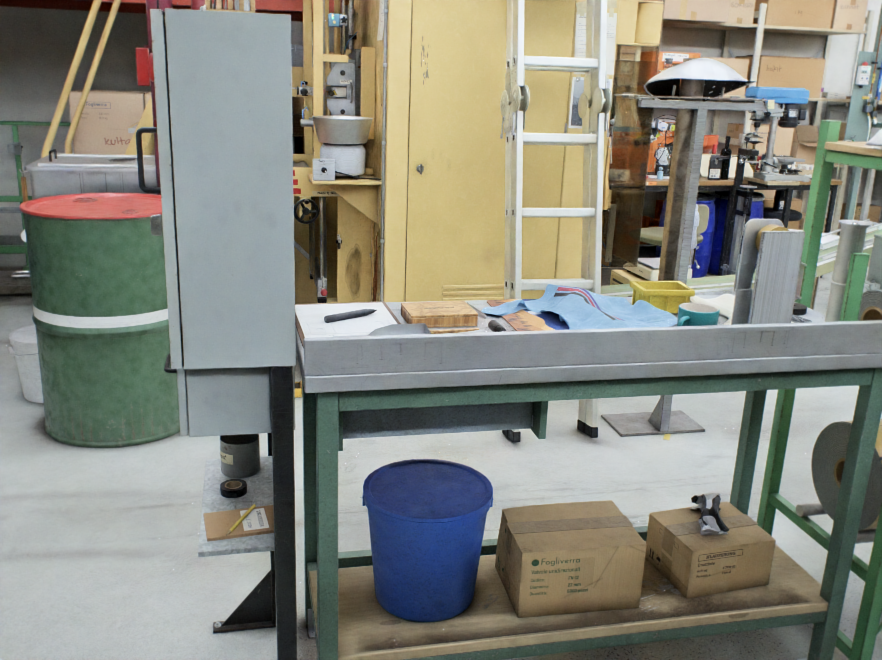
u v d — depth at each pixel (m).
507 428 1.850
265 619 2.245
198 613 2.282
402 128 3.446
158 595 2.353
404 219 3.557
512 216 3.273
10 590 2.350
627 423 3.620
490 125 3.519
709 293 4.493
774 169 6.212
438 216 3.583
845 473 1.978
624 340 1.689
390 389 1.640
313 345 1.552
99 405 3.185
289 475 1.622
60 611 2.269
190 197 1.435
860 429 1.925
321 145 3.683
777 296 1.808
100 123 4.824
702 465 3.278
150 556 2.537
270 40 1.391
